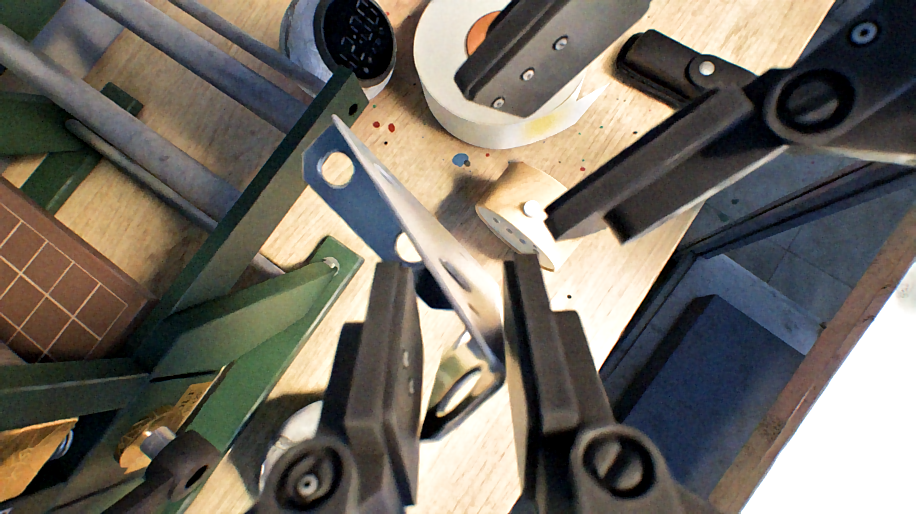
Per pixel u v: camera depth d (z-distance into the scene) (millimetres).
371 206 158
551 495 66
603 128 447
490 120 403
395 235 159
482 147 455
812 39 1295
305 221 457
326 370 428
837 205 651
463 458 403
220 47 502
